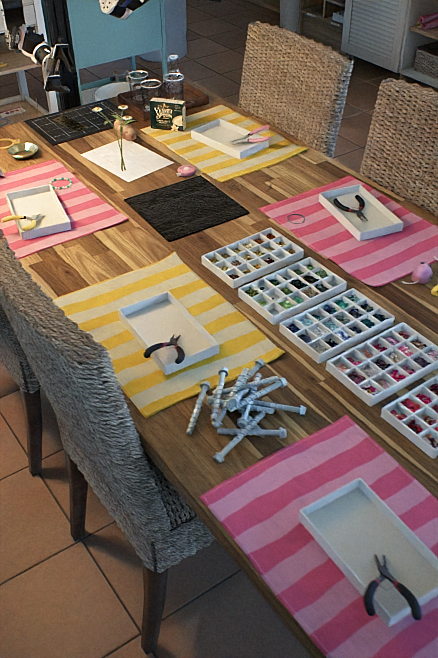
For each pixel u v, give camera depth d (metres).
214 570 1.932
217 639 1.786
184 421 1.330
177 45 4.826
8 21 2.334
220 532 1.150
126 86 3.811
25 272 1.284
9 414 2.383
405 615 1.029
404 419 1.298
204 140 2.204
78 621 1.827
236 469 1.242
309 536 1.136
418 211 1.889
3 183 2.036
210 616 1.832
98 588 1.896
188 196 1.959
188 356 1.429
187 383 1.404
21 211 1.909
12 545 2.000
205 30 5.366
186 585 1.899
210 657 1.752
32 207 1.924
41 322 1.165
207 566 1.941
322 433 1.300
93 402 1.164
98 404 1.167
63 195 1.979
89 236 1.819
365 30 4.437
